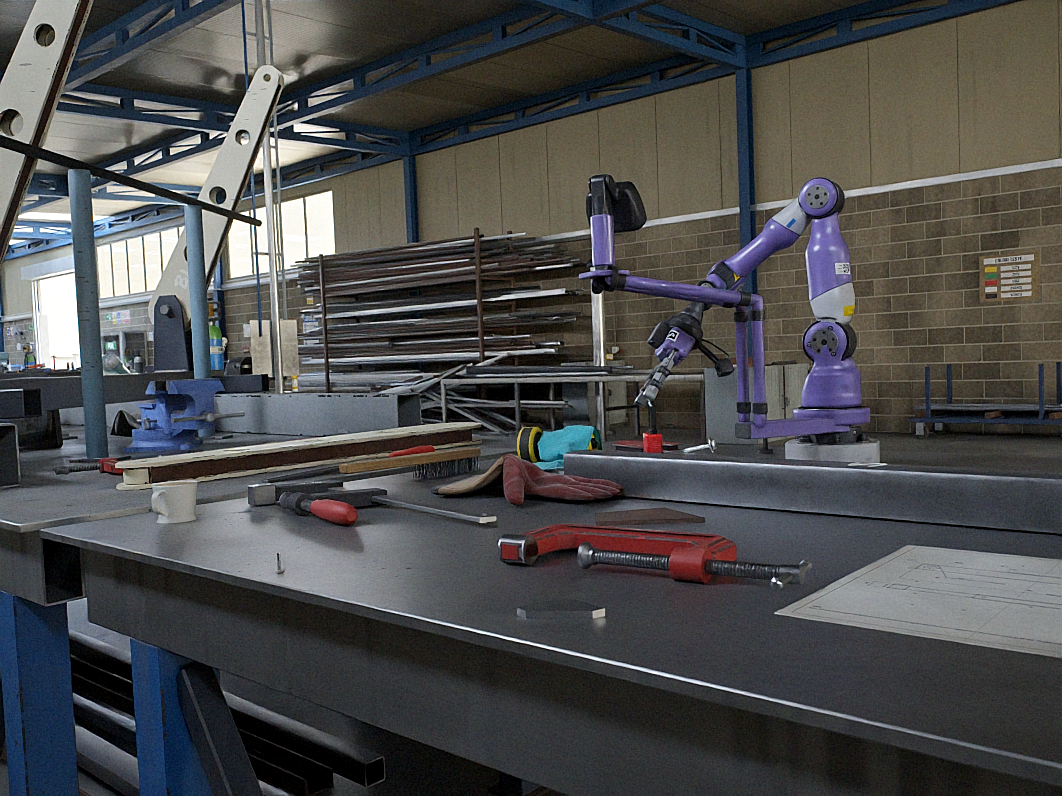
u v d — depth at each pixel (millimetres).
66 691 1557
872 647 657
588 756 723
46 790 1535
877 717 535
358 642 907
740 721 633
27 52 2065
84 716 2797
